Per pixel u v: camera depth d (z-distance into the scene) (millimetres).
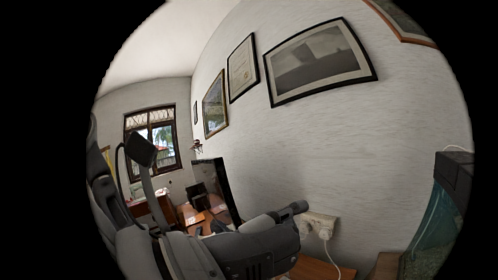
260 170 616
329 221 370
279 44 341
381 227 268
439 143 106
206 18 461
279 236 83
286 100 401
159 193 1063
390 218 245
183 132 1642
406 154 199
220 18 559
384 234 258
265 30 366
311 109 366
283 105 433
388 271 146
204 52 992
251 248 66
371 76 202
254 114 551
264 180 614
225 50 628
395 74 157
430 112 111
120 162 649
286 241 82
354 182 324
